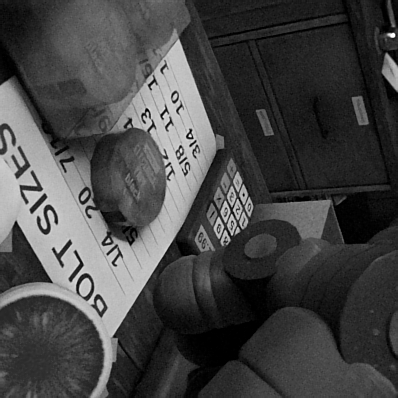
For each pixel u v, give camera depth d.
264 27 1.537
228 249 0.108
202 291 0.105
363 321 0.058
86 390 0.334
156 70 0.532
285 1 1.457
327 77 1.566
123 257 0.473
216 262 0.107
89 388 0.335
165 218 0.530
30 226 0.387
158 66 0.535
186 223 0.553
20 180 0.382
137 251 0.490
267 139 1.770
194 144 0.584
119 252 0.469
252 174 0.702
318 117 1.613
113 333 0.456
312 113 1.657
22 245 0.381
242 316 0.106
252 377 0.060
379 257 0.059
